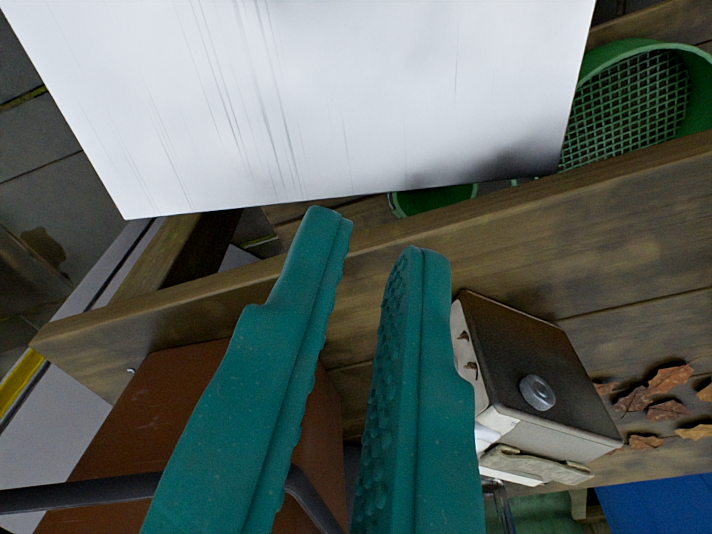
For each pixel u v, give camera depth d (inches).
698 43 27.03
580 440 10.32
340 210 35.59
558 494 65.85
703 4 25.56
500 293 12.96
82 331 14.21
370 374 15.89
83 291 34.53
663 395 16.89
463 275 12.45
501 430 9.88
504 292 12.93
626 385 16.40
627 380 16.17
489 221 11.14
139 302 14.18
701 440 19.49
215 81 10.99
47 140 41.81
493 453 10.08
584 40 10.35
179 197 13.37
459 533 2.04
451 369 2.79
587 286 12.76
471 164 12.61
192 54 10.55
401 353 2.80
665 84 28.71
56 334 14.55
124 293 17.11
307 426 11.82
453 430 2.46
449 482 2.20
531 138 12.06
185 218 21.19
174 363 13.88
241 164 12.60
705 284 12.71
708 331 14.20
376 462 2.40
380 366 3.15
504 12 9.95
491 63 10.70
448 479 2.21
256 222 48.60
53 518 10.19
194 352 14.08
